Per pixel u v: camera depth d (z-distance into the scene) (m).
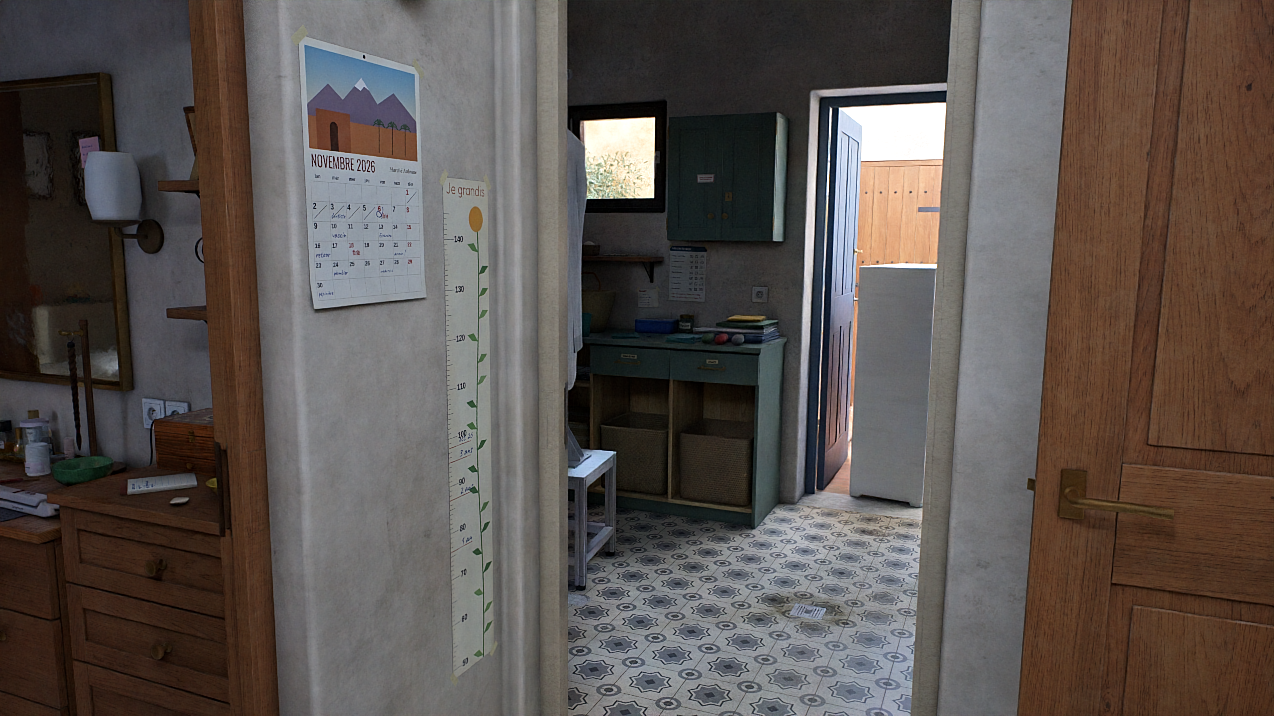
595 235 4.991
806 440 4.886
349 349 1.494
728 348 4.208
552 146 1.918
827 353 4.866
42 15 2.379
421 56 1.622
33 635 1.990
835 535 4.235
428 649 1.764
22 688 2.032
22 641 2.009
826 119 4.633
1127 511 1.216
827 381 4.886
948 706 1.656
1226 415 1.209
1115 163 1.221
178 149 2.245
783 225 4.511
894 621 3.283
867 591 3.562
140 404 2.423
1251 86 1.151
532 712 2.087
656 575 3.711
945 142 1.606
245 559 1.420
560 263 1.958
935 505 1.696
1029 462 1.545
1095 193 1.235
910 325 4.604
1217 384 1.209
